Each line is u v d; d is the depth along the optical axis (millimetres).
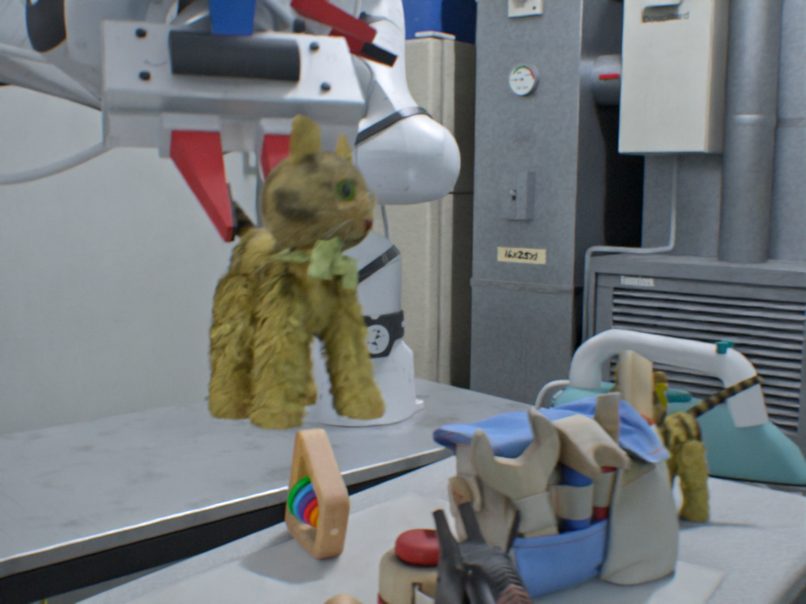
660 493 686
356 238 410
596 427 640
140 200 2604
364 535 766
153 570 2746
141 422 1186
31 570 778
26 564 772
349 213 403
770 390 1932
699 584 678
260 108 505
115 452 1055
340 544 710
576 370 1075
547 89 2235
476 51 2585
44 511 866
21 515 856
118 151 2535
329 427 1171
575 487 638
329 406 1186
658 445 693
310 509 715
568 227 2234
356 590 664
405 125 1164
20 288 2344
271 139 496
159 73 492
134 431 1143
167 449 1069
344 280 406
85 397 2517
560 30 2200
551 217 2259
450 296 2583
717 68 2065
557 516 649
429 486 895
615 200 2385
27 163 2331
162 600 644
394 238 2553
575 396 1054
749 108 2001
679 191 2254
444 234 2537
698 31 2030
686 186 2243
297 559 716
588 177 2258
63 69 634
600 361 1066
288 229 405
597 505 660
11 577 766
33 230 2359
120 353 2594
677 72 2066
